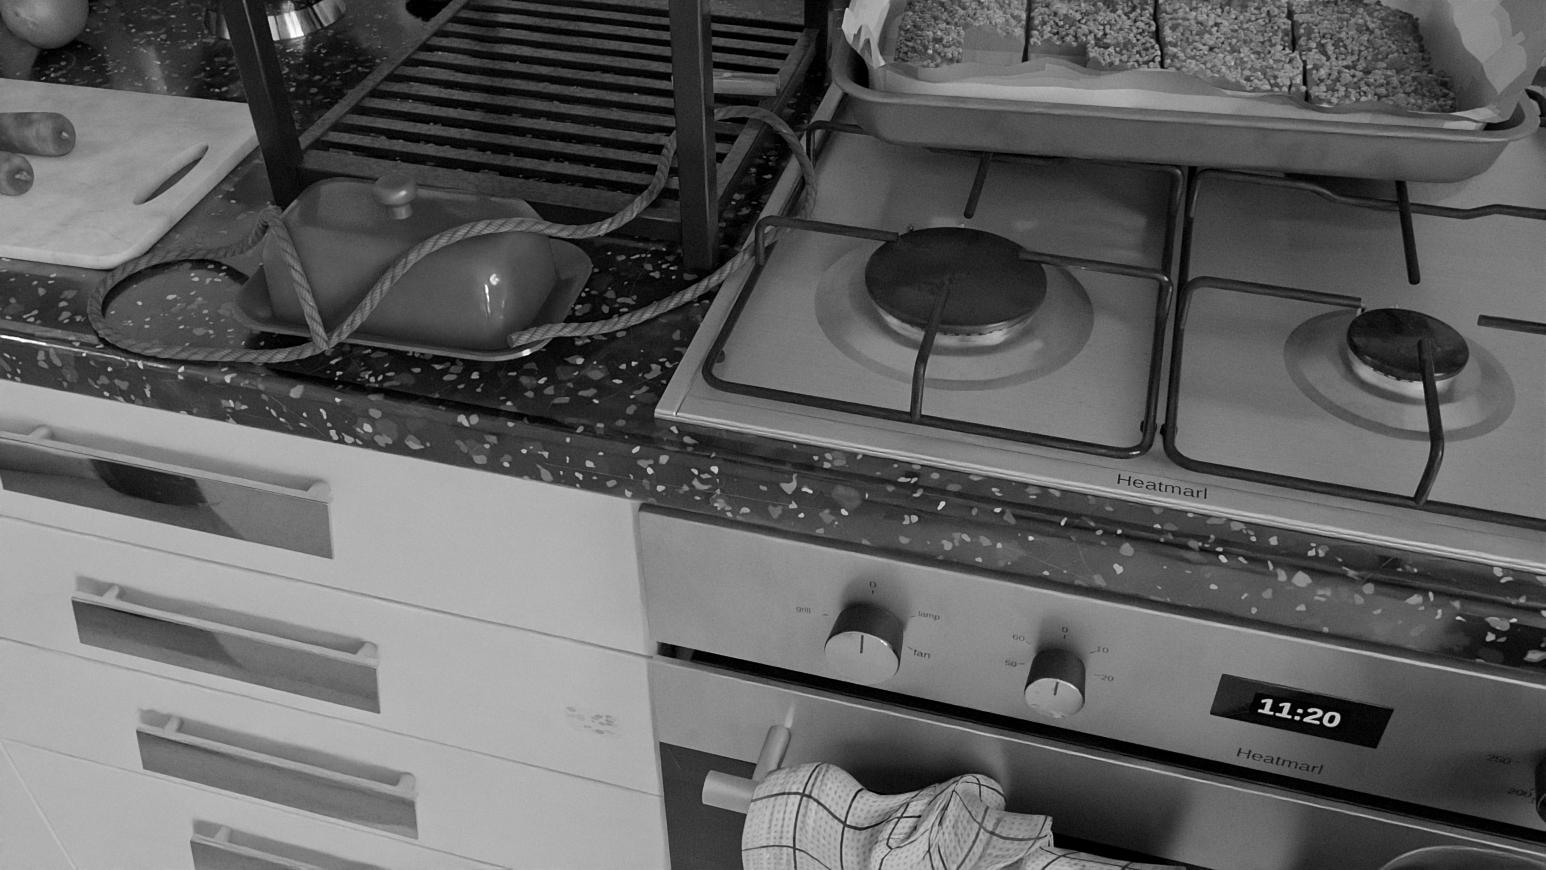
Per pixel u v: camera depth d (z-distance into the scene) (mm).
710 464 681
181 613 936
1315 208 854
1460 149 763
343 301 743
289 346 758
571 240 839
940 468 675
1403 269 800
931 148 848
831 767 761
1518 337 748
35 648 1024
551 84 1003
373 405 721
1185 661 672
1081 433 690
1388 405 694
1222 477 664
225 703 996
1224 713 687
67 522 904
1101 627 674
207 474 798
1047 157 834
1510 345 743
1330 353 725
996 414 702
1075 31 885
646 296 792
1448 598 607
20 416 845
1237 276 797
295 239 735
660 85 933
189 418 800
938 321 696
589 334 749
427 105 914
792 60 954
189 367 746
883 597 703
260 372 741
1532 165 892
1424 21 909
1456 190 863
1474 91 820
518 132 894
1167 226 822
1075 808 768
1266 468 669
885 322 750
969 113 797
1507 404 703
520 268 737
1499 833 700
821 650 743
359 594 868
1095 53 864
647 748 883
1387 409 693
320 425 741
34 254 823
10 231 835
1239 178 805
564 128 887
